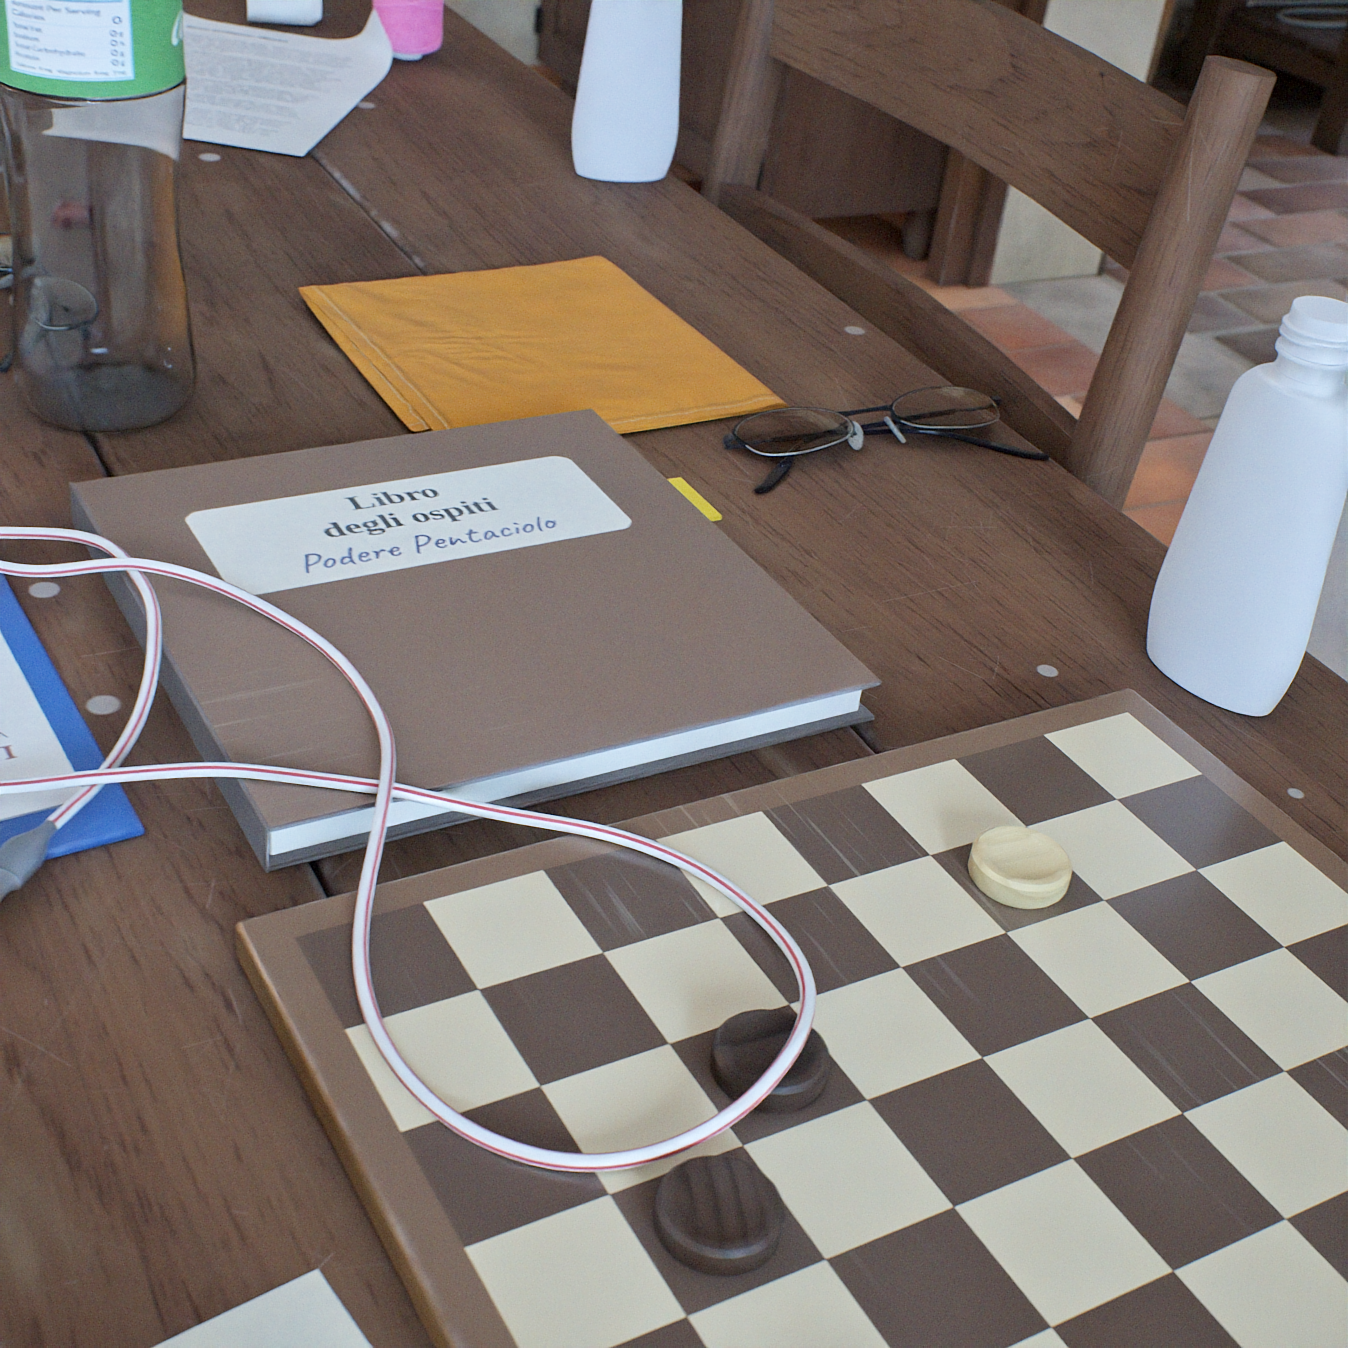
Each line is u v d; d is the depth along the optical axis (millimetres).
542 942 467
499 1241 389
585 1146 413
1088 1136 432
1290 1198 423
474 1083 425
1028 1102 439
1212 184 696
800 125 2805
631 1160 405
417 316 796
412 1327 383
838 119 2831
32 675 553
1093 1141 431
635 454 689
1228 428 582
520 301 822
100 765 521
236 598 571
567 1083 428
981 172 2906
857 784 538
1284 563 580
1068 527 711
